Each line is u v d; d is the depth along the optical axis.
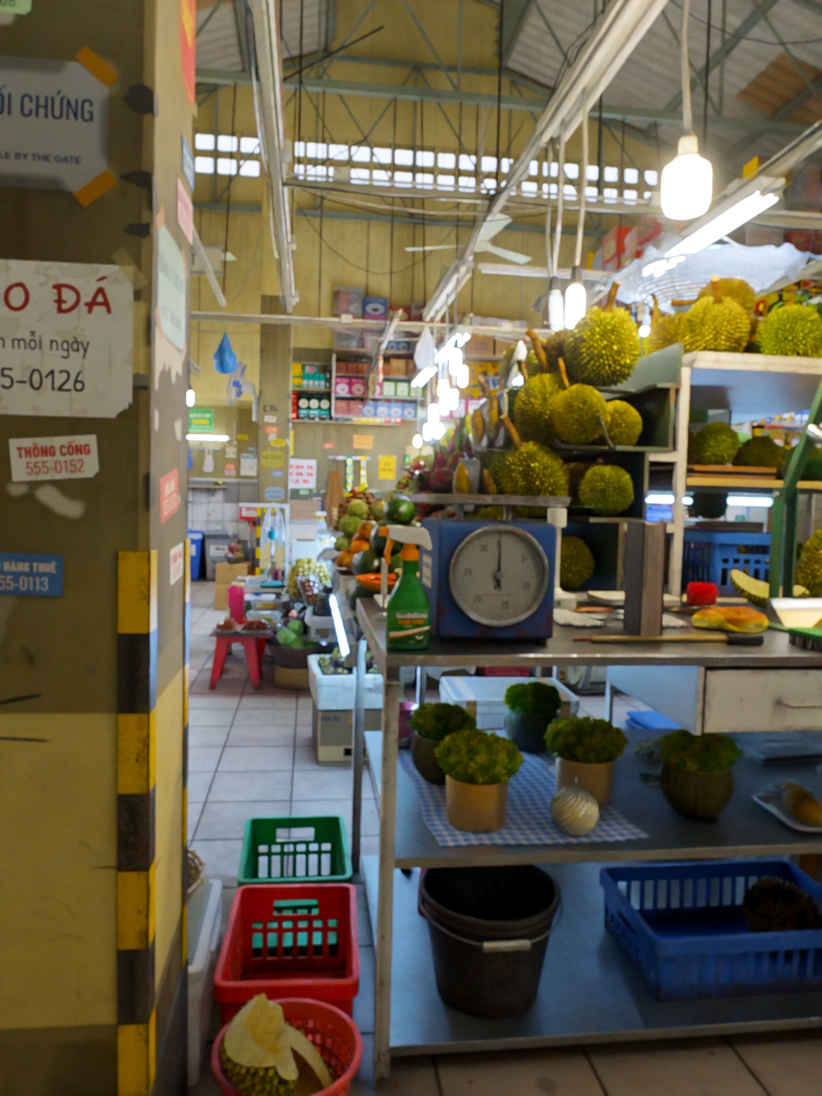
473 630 1.424
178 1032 1.164
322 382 9.415
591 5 8.109
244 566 7.187
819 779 1.824
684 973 1.533
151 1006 0.960
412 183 3.697
